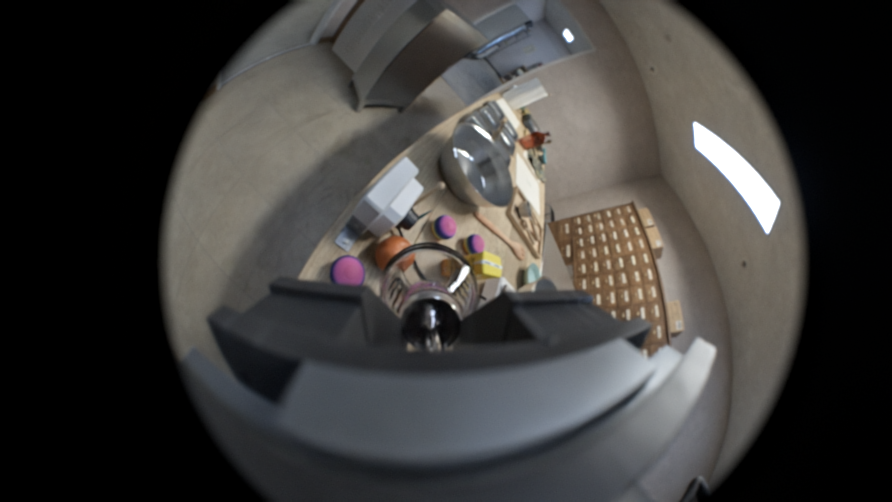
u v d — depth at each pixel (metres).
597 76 1.346
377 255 0.247
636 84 1.160
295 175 0.638
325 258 0.205
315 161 0.736
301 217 0.689
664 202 1.868
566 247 2.216
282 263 0.588
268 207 0.514
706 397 0.514
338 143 0.853
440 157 0.407
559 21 1.594
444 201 0.416
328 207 0.827
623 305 1.420
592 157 2.444
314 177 0.743
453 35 0.562
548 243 1.011
